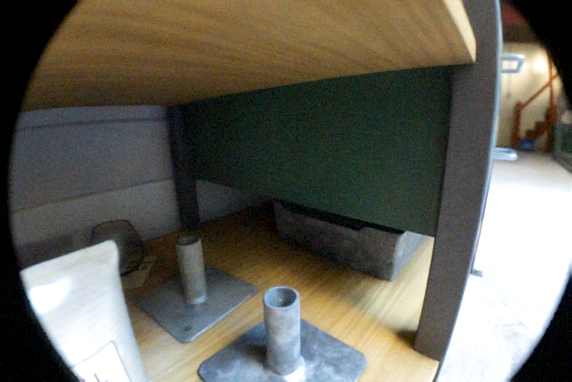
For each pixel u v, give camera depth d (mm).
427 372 260
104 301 134
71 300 119
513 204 1372
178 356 289
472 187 222
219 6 105
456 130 221
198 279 381
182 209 659
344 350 294
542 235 950
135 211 607
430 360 276
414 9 108
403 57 196
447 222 243
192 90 361
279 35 148
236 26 131
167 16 110
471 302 611
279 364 252
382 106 294
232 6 106
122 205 581
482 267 766
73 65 166
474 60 193
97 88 276
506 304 584
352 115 322
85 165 508
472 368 422
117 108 539
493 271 738
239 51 179
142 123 588
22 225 419
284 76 281
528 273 703
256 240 612
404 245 442
